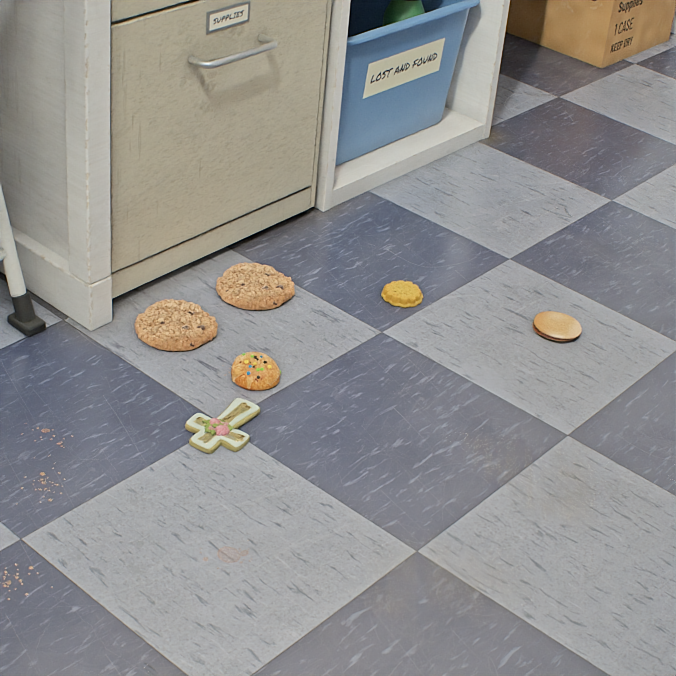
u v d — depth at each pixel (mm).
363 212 2051
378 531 1444
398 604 1353
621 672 1293
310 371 1686
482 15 2207
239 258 1907
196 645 1286
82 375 1643
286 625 1317
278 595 1352
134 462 1511
